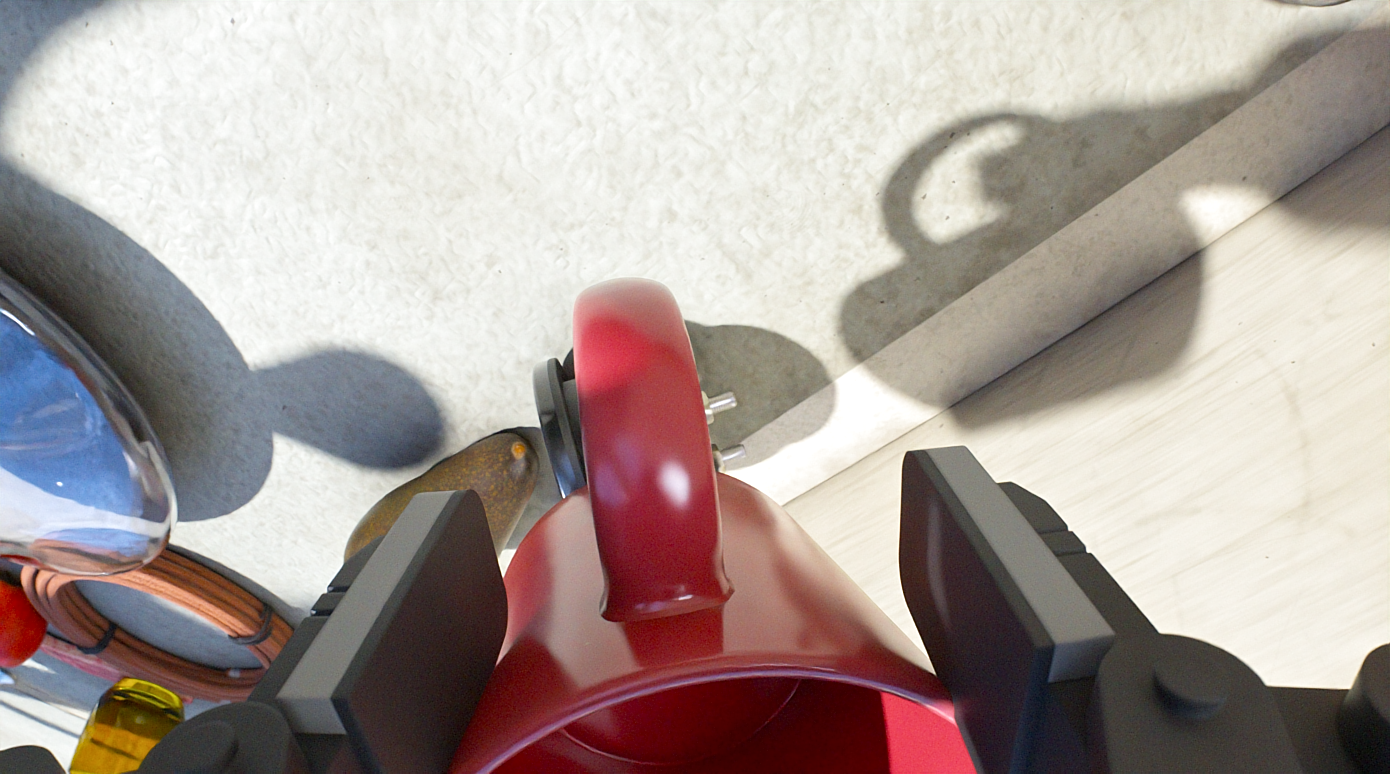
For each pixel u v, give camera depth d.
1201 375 0.214
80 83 0.184
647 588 0.076
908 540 0.083
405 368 0.271
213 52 0.183
